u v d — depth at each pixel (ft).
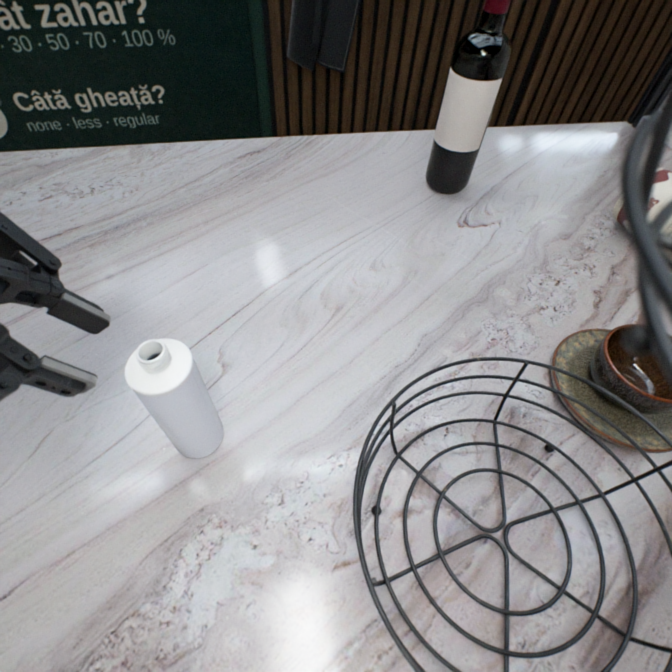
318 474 1.346
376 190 2.280
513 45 5.401
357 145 2.561
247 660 1.056
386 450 1.397
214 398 1.504
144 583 1.154
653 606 1.138
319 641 1.082
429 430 1.395
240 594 1.142
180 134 5.763
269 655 1.063
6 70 4.856
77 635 1.080
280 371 1.577
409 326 1.715
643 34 5.508
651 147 0.357
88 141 5.659
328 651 1.070
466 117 1.901
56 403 1.481
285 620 1.108
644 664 1.060
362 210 2.172
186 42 4.897
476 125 1.930
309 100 5.614
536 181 2.361
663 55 5.770
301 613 1.118
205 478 1.332
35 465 1.346
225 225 2.083
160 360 0.983
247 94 5.464
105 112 5.392
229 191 2.255
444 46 5.308
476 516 1.275
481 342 1.672
